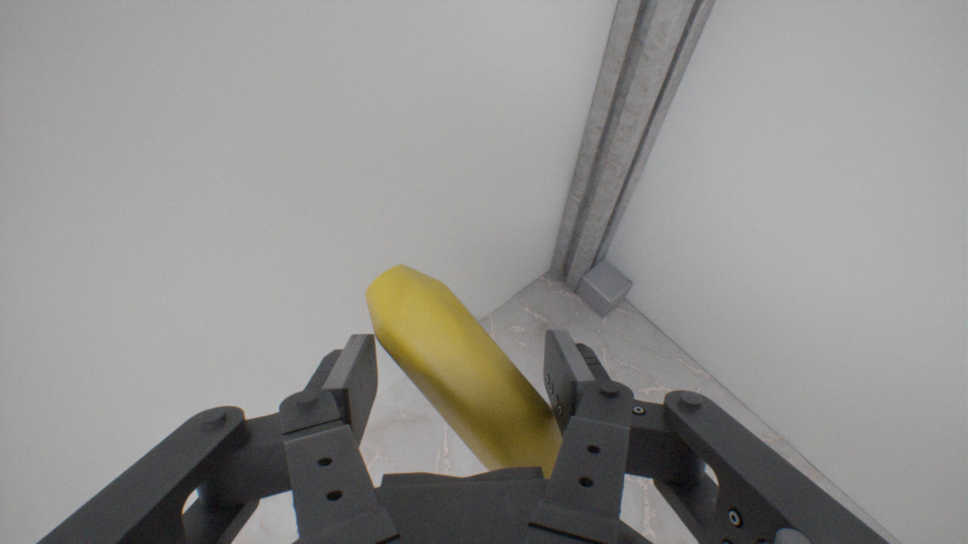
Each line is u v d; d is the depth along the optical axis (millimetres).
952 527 328
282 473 103
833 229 277
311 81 171
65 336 174
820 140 255
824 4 221
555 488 74
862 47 218
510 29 221
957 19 189
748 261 338
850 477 379
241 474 99
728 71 273
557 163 348
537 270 481
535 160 322
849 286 289
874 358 303
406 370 142
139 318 191
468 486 82
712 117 298
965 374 264
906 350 283
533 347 456
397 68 193
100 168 144
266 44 152
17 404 180
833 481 397
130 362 203
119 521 73
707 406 107
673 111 318
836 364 328
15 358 167
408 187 250
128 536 71
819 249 291
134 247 168
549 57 255
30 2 110
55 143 132
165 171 157
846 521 75
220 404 269
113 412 217
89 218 151
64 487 229
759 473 85
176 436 93
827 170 261
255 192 187
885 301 276
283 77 163
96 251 160
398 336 137
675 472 108
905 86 214
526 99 267
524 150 304
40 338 168
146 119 143
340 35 166
